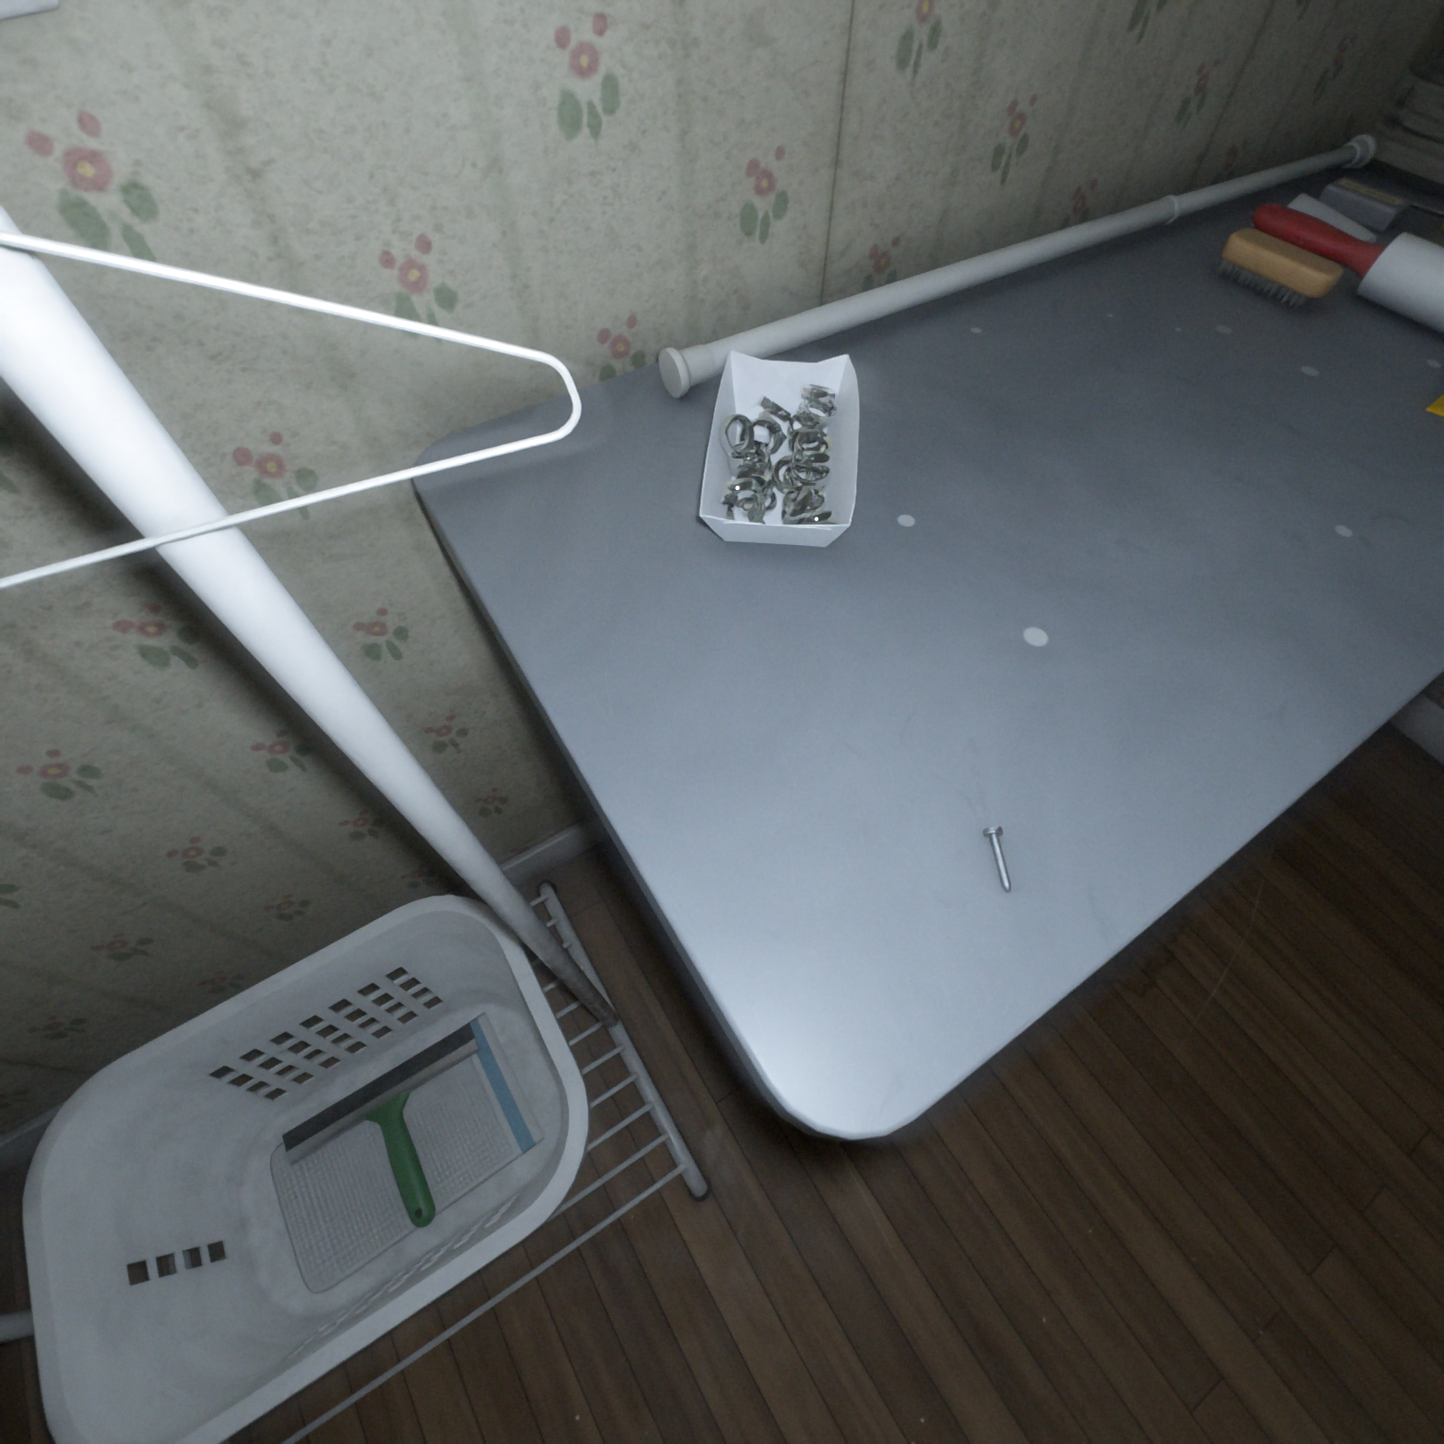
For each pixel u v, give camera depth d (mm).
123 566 438
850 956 282
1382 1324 775
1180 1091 917
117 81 289
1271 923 1041
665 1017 971
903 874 301
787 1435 732
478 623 646
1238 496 438
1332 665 364
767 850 307
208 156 323
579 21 364
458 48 345
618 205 446
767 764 330
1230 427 479
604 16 368
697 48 403
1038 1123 898
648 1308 794
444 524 421
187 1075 710
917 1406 745
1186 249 632
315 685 247
